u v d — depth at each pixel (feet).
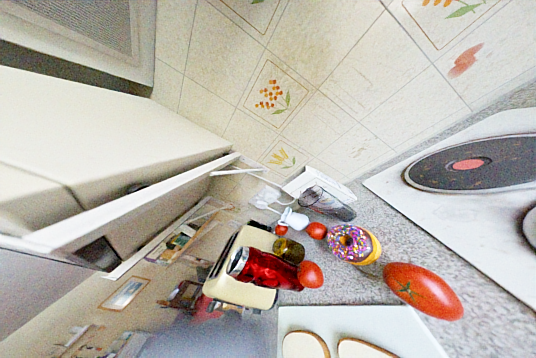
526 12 0.594
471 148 0.703
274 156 1.308
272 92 0.941
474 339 0.393
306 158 1.274
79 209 0.372
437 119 0.914
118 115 0.613
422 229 0.659
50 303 6.185
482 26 0.635
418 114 0.909
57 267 4.787
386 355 0.457
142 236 0.966
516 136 0.606
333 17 0.678
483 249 0.477
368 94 0.873
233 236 1.534
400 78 0.799
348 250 0.744
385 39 0.704
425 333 0.448
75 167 0.334
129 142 0.507
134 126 0.609
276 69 0.851
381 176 1.075
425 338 0.441
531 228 0.428
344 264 0.837
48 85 0.528
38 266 4.056
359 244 0.727
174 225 1.345
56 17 0.526
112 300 7.350
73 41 0.604
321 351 0.594
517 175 0.519
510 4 0.586
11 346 5.289
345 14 0.667
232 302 0.976
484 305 0.416
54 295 5.968
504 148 0.602
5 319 4.545
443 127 0.941
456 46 0.687
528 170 0.507
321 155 1.229
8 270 3.371
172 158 0.568
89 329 6.377
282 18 0.704
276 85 0.909
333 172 1.342
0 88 0.404
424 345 0.434
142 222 0.782
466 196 0.606
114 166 0.393
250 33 0.758
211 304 0.934
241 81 0.922
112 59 0.742
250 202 1.757
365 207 1.008
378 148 1.110
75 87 0.613
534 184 0.481
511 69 0.714
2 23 0.466
